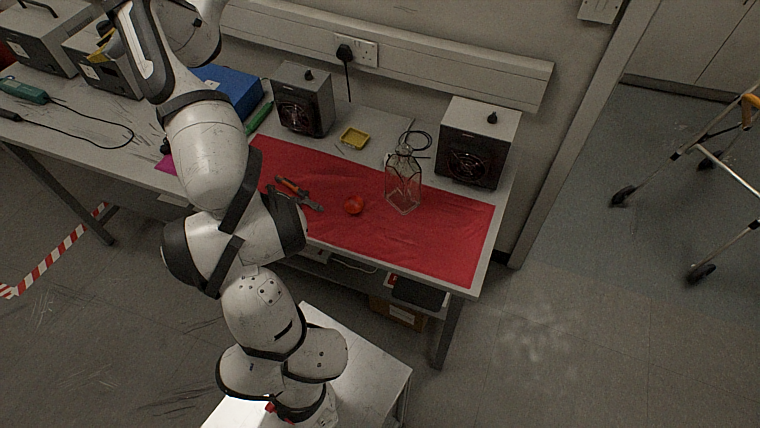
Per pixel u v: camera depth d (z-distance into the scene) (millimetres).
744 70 2633
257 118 1508
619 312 2048
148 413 1802
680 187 2464
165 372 1890
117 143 1468
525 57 1308
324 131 1475
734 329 2011
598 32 1193
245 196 657
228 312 679
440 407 1808
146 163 1421
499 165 1266
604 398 1836
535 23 1232
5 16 1568
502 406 1813
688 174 2517
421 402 1818
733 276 2158
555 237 2277
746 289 2121
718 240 2272
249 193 658
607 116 2787
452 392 1841
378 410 1177
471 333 1984
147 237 2270
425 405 1812
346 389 1206
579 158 2588
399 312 1907
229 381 854
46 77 1646
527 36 1266
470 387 1853
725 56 2609
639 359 1928
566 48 1254
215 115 672
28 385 1871
